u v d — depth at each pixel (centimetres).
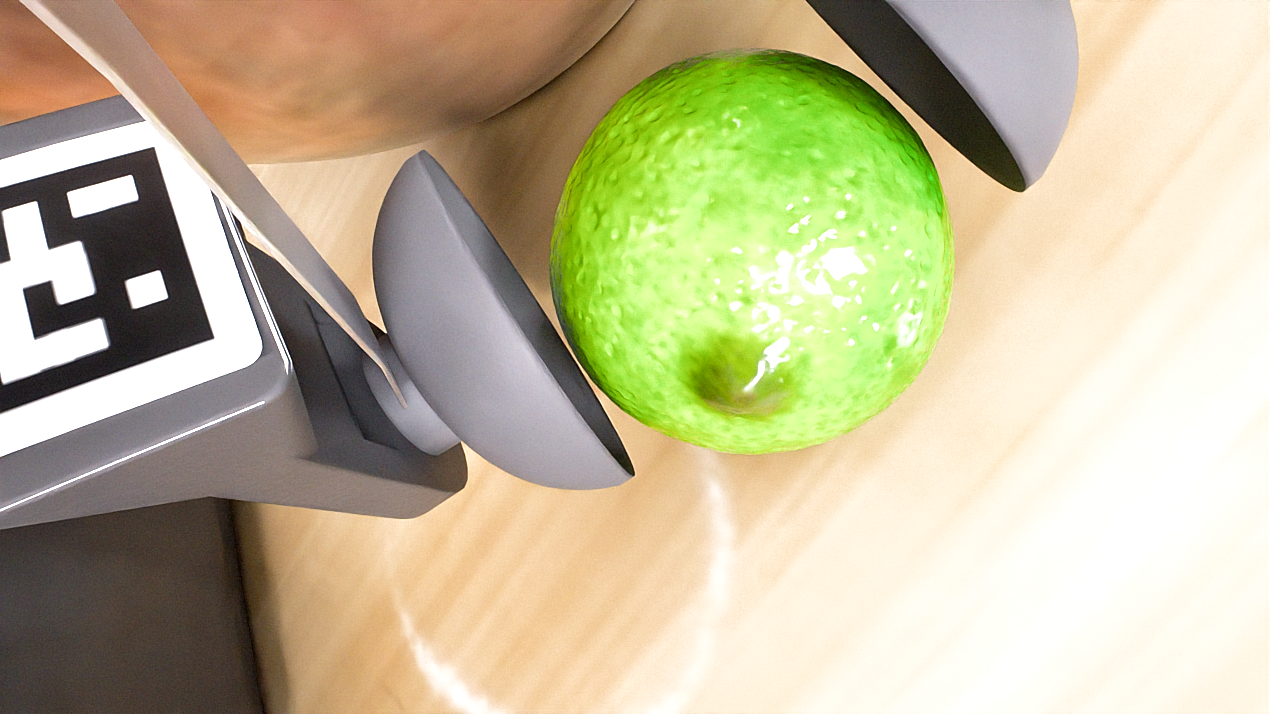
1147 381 6.5
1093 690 6.4
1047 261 7.1
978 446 7.2
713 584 8.6
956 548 7.2
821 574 7.9
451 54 6.2
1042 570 6.7
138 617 10.6
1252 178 6.2
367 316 12.8
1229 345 6.1
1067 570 6.6
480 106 8.0
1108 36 7.0
